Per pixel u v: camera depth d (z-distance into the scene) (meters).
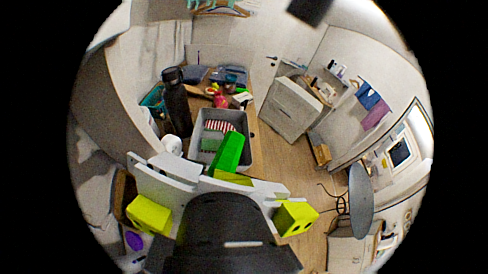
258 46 0.831
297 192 1.232
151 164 0.051
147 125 0.087
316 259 0.594
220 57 0.732
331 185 1.408
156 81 0.412
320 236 0.849
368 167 1.103
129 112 0.054
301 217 0.052
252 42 0.793
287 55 1.969
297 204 0.068
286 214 0.058
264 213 0.065
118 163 0.189
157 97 0.449
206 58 0.717
